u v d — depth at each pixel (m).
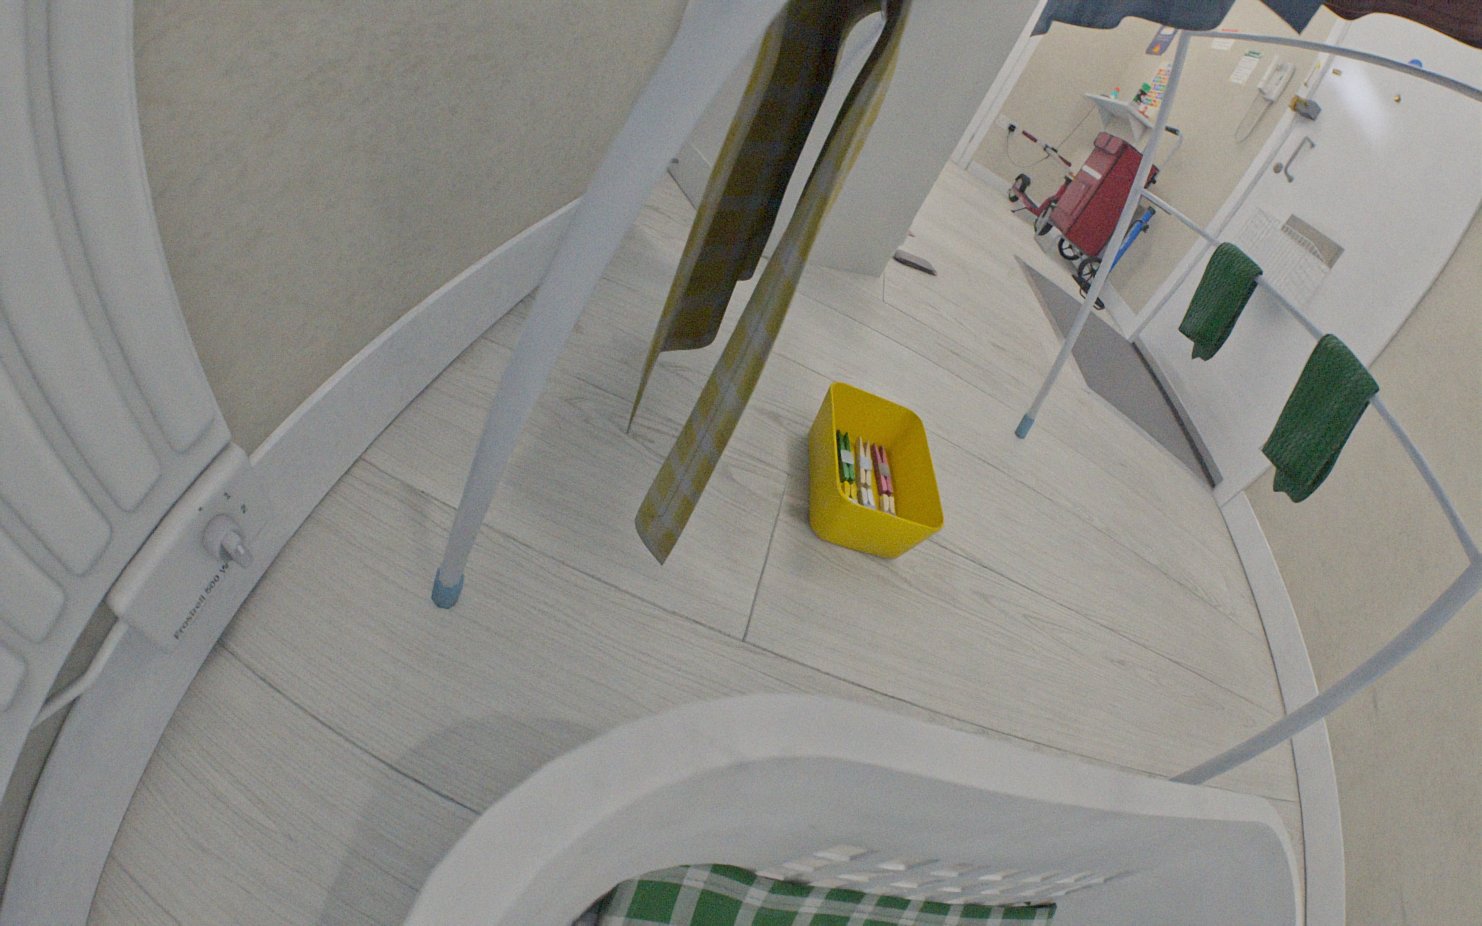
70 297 0.073
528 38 0.311
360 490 0.368
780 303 0.199
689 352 0.610
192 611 0.177
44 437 0.077
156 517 0.150
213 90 0.114
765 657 0.407
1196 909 0.184
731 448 0.536
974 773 0.139
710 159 0.820
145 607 0.142
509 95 0.341
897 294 0.945
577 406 0.501
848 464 0.563
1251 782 0.493
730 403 0.244
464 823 0.262
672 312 0.244
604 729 0.333
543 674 0.341
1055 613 0.556
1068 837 0.161
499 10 0.259
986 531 0.599
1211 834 0.164
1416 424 0.455
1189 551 0.822
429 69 0.242
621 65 0.479
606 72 0.460
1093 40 1.976
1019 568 0.580
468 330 0.480
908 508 0.534
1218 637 0.685
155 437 0.139
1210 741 0.517
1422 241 0.382
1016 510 0.650
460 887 0.083
